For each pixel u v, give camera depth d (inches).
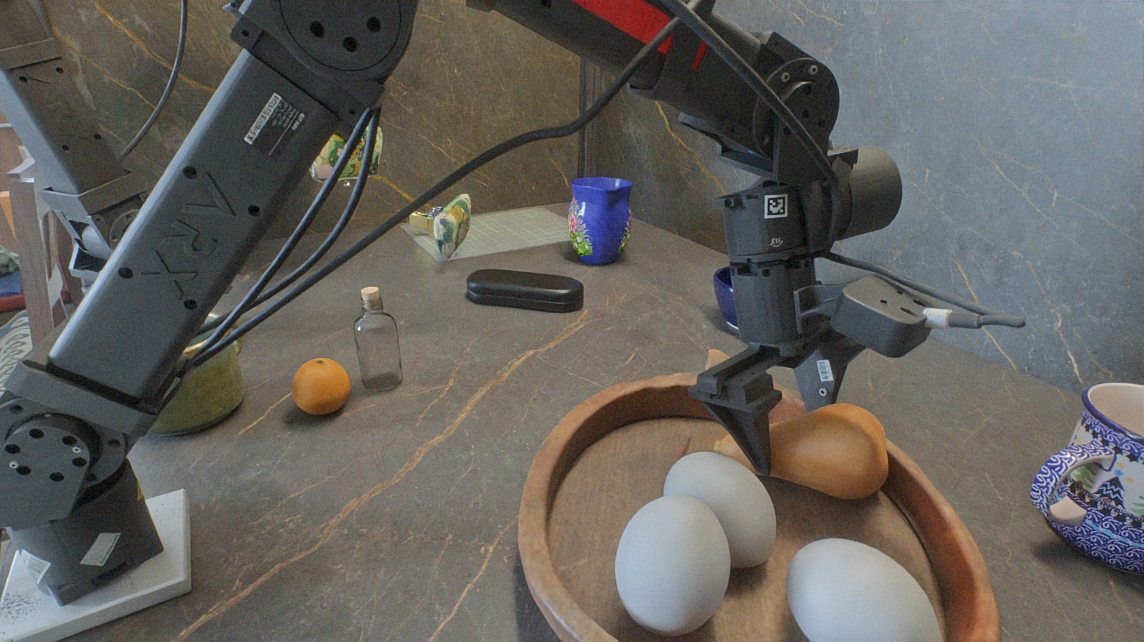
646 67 12.23
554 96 45.34
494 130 43.84
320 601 13.85
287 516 16.29
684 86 12.54
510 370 23.85
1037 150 22.51
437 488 17.45
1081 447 14.80
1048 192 22.49
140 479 17.52
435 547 15.41
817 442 16.12
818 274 32.19
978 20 23.26
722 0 33.85
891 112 26.94
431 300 30.13
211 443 19.14
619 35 11.79
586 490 17.02
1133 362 21.38
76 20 29.85
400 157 40.98
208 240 11.12
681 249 38.69
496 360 24.58
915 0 25.08
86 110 21.25
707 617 12.16
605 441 19.15
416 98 40.02
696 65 12.57
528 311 29.16
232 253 11.35
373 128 13.52
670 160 40.57
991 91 23.39
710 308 30.01
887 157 15.47
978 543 15.96
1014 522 16.71
